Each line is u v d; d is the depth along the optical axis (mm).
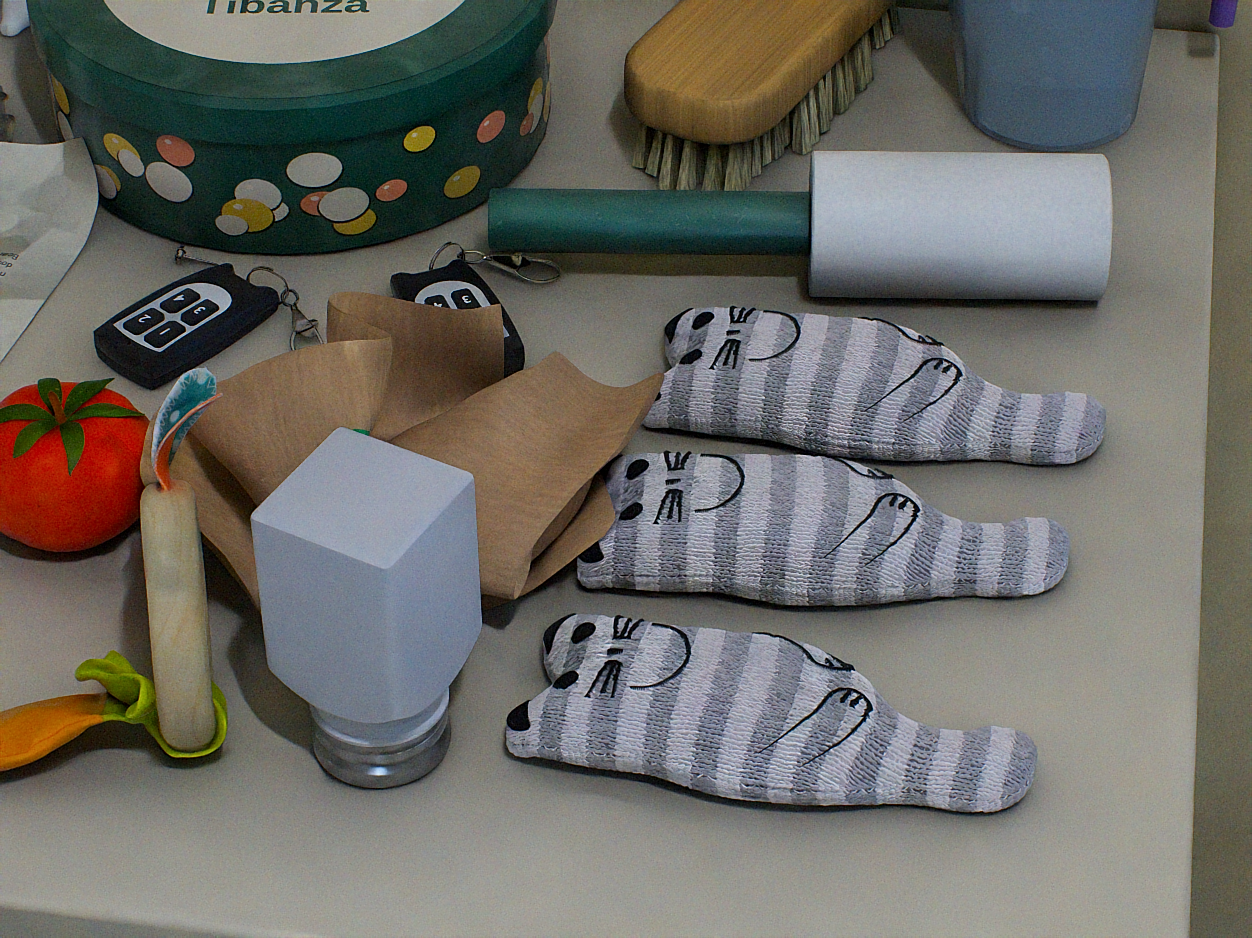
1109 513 931
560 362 925
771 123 1051
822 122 1094
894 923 801
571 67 1134
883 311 1013
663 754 825
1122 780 841
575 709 830
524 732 836
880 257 989
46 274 1032
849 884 812
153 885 813
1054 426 937
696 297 1020
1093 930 798
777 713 823
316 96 998
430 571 793
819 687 831
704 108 1037
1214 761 1409
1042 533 897
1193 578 907
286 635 809
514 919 803
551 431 905
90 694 856
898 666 878
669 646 843
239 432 892
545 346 999
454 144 1035
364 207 1031
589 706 829
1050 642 885
